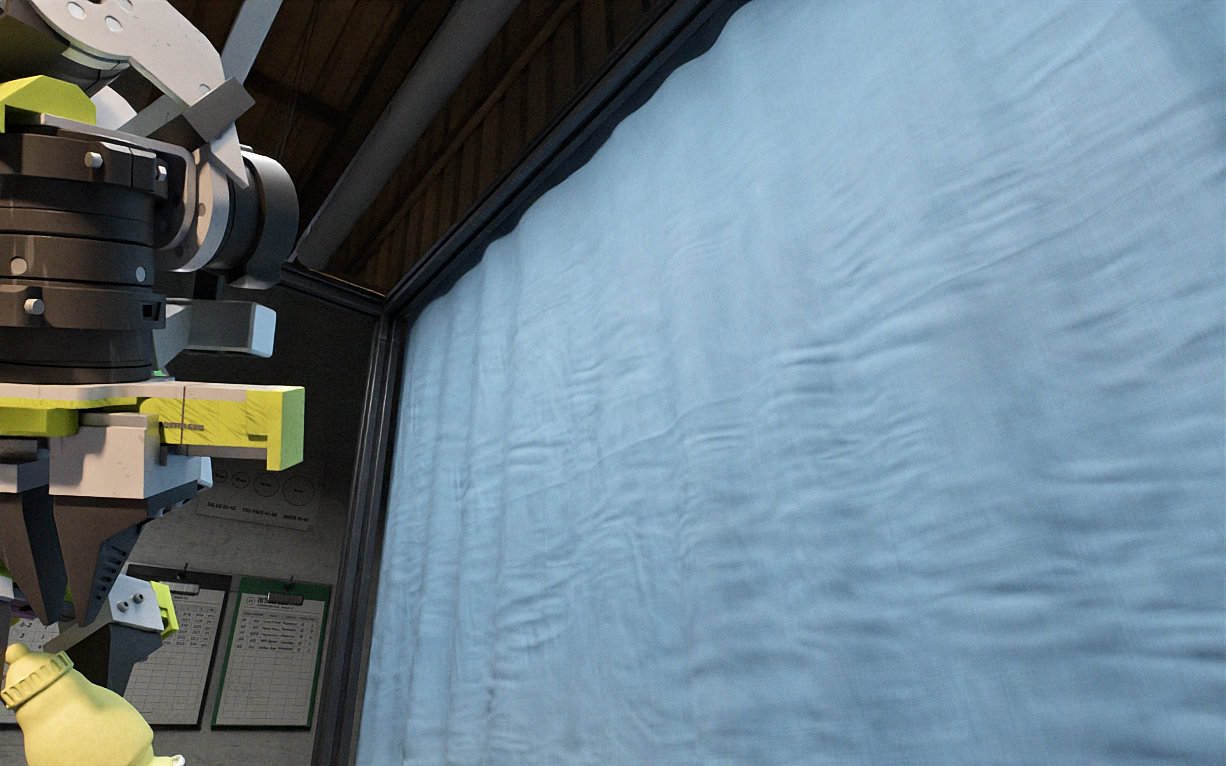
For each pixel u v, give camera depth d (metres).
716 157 0.841
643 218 0.910
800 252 0.691
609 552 0.764
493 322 1.140
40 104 0.277
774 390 0.661
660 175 0.904
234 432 0.302
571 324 0.973
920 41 0.643
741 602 0.621
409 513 1.180
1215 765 0.370
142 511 0.295
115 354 0.298
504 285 1.161
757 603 0.615
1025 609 0.447
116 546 0.311
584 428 0.880
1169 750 0.385
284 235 0.365
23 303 0.271
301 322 2.259
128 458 0.291
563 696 0.770
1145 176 0.467
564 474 0.886
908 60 0.646
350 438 2.206
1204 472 0.405
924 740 0.488
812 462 0.604
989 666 0.453
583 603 0.782
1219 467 0.398
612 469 0.804
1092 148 0.501
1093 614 0.425
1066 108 0.525
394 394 2.361
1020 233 0.525
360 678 1.949
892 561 0.541
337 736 1.068
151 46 0.317
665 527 0.730
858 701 0.518
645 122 0.972
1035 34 0.561
